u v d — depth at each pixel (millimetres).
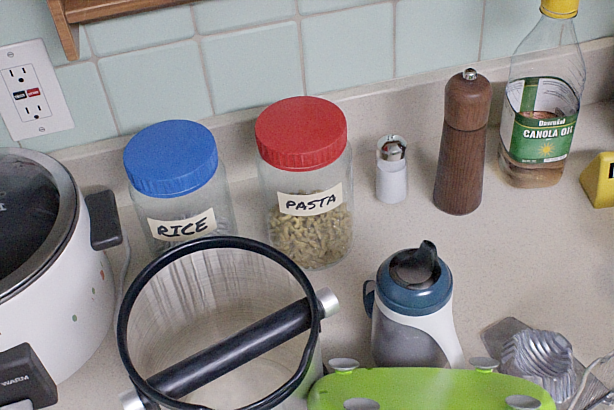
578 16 840
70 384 685
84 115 769
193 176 639
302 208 687
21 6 665
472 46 834
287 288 604
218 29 737
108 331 726
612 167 762
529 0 807
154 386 516
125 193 836
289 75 800
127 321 545
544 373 642
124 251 801
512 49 852
